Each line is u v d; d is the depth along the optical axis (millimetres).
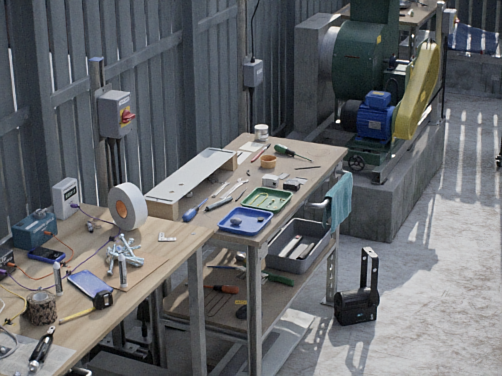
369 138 4928
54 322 2594
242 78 4393
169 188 3385
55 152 3395
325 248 3984
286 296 3613
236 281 3728
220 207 3397
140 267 2886
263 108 5489
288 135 5385
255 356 3368
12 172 3313
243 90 4425
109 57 3800
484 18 8308
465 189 5376
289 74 5616
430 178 5478
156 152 4318
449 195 5300
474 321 4039
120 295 2735
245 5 4326
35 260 2941
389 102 5203
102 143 3340
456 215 5051
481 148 5986
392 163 4855
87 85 3629
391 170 4883
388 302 4209
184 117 4527
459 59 6982
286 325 3957
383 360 3778
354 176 4813
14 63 3225
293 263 3756
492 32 7367
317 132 5199
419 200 5241
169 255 2969
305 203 3578
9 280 2820
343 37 5117
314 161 3800
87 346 2481
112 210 3152
